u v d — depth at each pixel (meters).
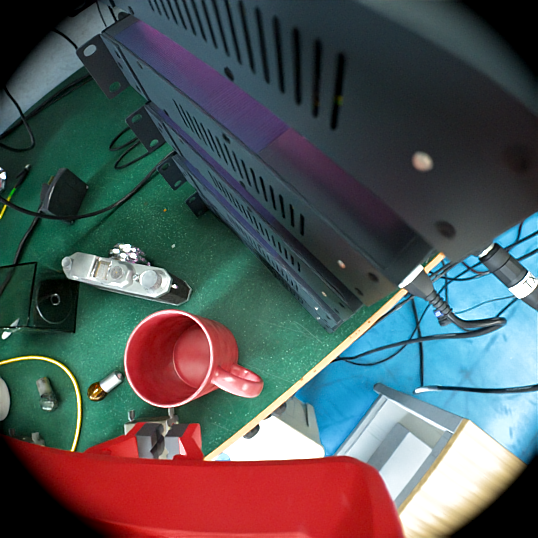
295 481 0.091
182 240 0.369
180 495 0.085
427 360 0.929
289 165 0.108
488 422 0.846
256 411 0.300
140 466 0.099
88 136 0.445
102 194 0.404
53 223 0.399
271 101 0.084
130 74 0.167
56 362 0.332
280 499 0.083
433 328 0.958
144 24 0.148
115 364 0.329
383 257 0.094
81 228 0.391
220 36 0.078
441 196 0.057
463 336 0.293
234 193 0.185
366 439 0.749
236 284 0.344
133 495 0.083
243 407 0.303
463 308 0.966
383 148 0.061
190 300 0.344
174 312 0.242
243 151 0.114
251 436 0.330
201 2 0.071
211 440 0.295
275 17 0.057
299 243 0.168
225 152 0.136
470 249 0.060
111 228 0.385
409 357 0.939
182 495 0.085
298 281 0.228
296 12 0.050
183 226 0.375
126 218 0.387
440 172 0.052
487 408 0.860
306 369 0.308
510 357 0.899
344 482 0.089
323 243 0.117
